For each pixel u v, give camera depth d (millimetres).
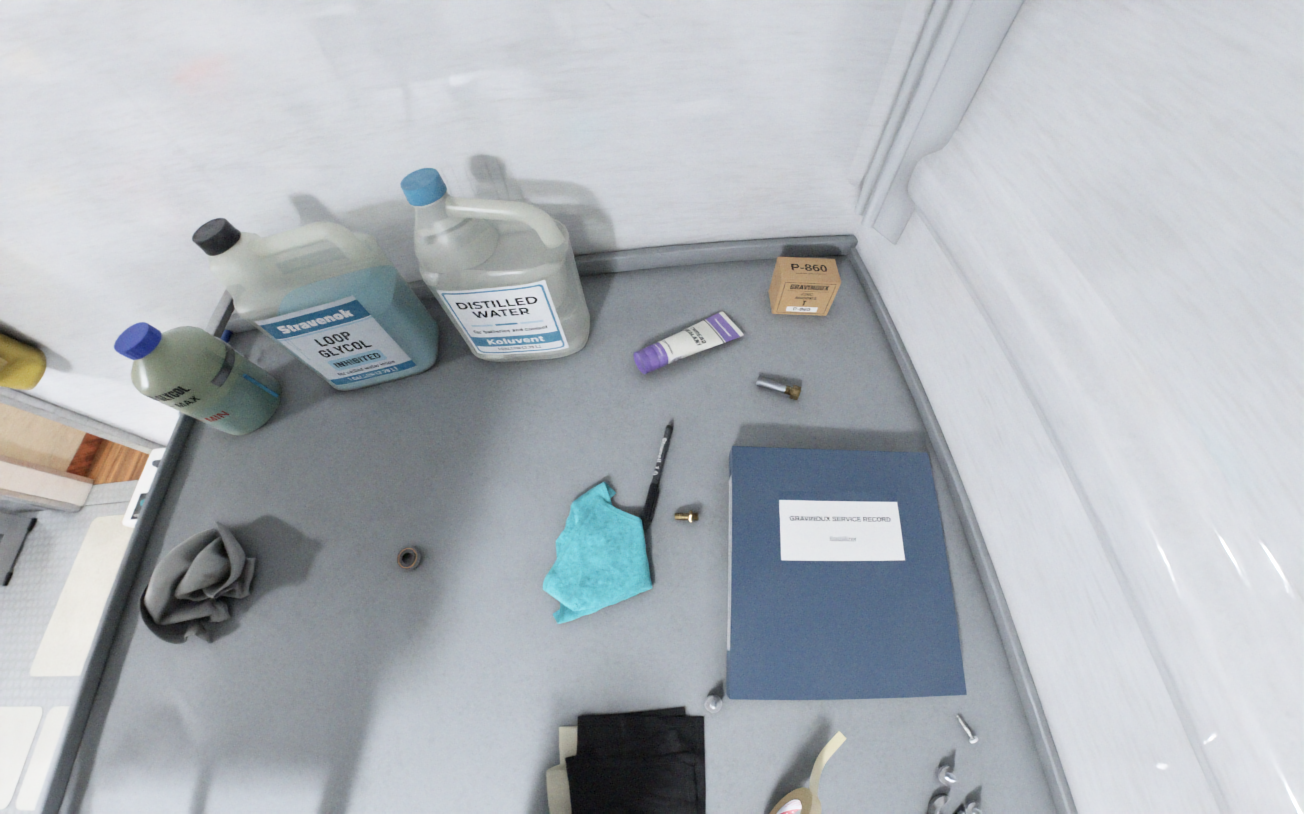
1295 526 200
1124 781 305
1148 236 265
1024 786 378
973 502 504
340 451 583
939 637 427
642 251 699
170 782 386
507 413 605
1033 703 399
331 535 525
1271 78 183
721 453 571
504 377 633
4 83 328
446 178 539
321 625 472
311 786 391
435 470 567
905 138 436
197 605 455
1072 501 360
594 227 656
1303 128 175
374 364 588
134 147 412
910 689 404
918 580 456
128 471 1498
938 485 541
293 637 464
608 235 675
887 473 517
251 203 510
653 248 702
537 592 494
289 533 526
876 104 505
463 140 495
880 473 517
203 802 379
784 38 429
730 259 725
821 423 587
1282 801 183
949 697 424
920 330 578
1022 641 427
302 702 431
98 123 381
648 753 407
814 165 589
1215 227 224
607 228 662
